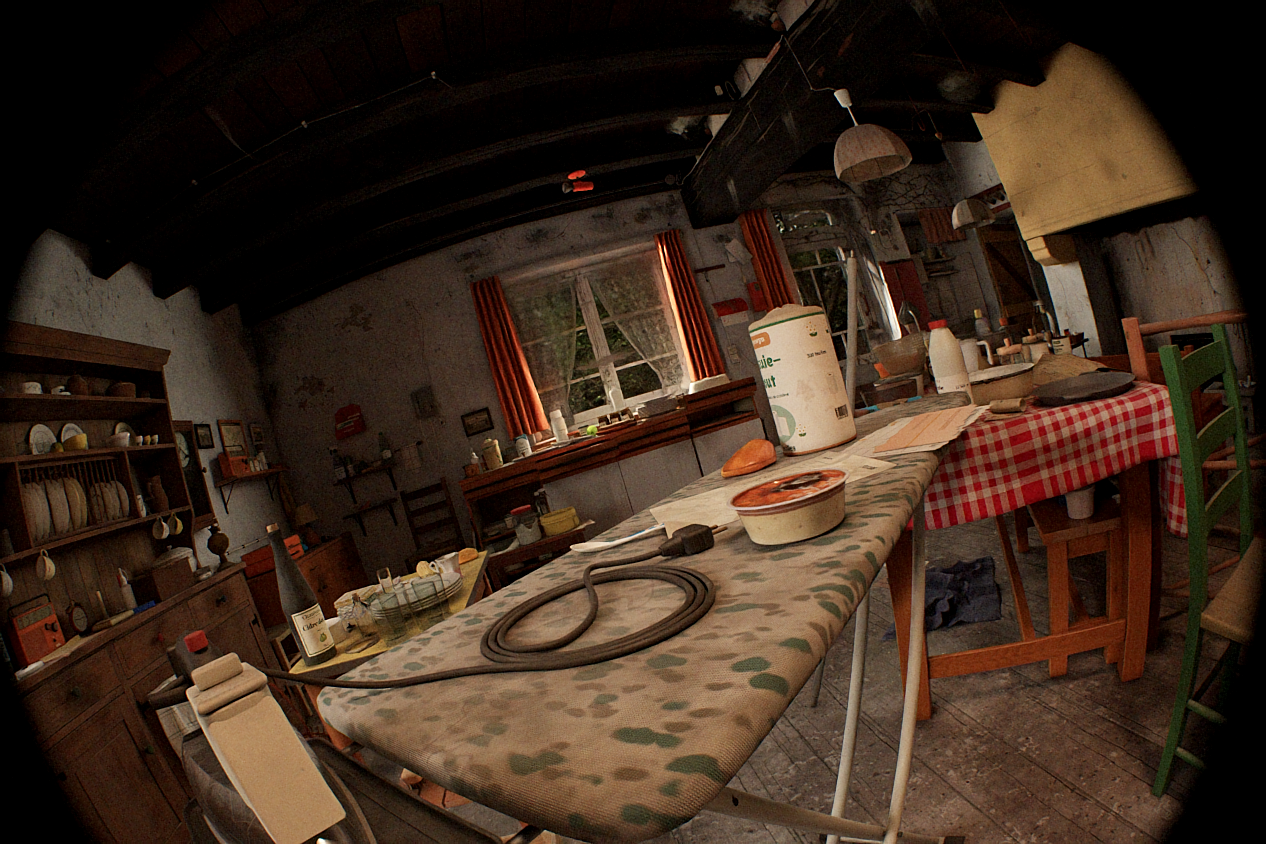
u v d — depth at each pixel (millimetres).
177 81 1186
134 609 1582
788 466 855
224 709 198
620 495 4115
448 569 1546
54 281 1502
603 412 4853
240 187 2074
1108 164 2414
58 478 1517
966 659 1308
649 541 667
